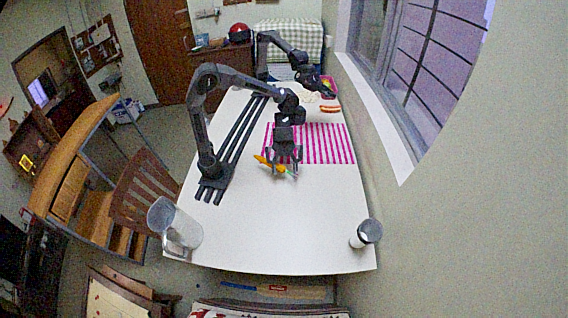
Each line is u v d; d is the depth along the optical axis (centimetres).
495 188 14.5
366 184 69.3
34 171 59.6
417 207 35.3
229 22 162.1
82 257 86.9
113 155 182.1
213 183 66.5
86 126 66.3
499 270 9.9
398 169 48.5
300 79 65.0
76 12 68.1
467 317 11.5
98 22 109.8
